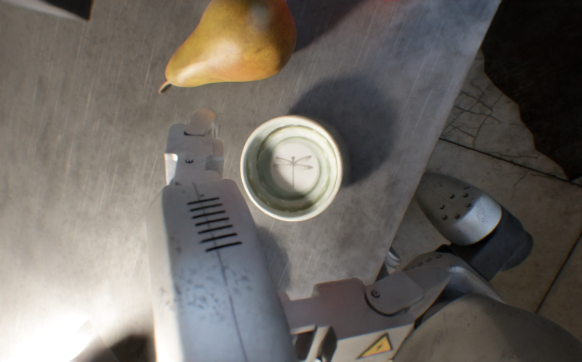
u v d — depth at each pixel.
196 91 0.306
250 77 0.244
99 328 0.375
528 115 0.992
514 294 1.055
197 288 0.085
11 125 0.379
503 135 1.013
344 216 0.279
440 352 0.260
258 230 0.304
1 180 0.394
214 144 0.157
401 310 0.121
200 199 0.109
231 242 0.098
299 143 0.274
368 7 0.255
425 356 0.273
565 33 0.943
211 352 0.079
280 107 0.285
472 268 0.403
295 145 0.276
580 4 0.926
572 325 1.018
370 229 0.274
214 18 0.216
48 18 0.346
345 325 0.108
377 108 0.262
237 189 0.121
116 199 0.347
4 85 0.375
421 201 0.556
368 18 0.256
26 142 0.375
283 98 0.283
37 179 0.377
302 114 0.280
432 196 0.526
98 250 0.362
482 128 1.027
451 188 0.496
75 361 0.393
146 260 0.345
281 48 0.225
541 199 1.003
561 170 0.980
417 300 0.127
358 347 0.111
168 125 0.319
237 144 0.300
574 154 0.970
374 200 0.271
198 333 0.080
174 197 0.108
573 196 0.979
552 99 0.970
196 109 0.308
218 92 0.300
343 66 0.266
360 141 0.268
